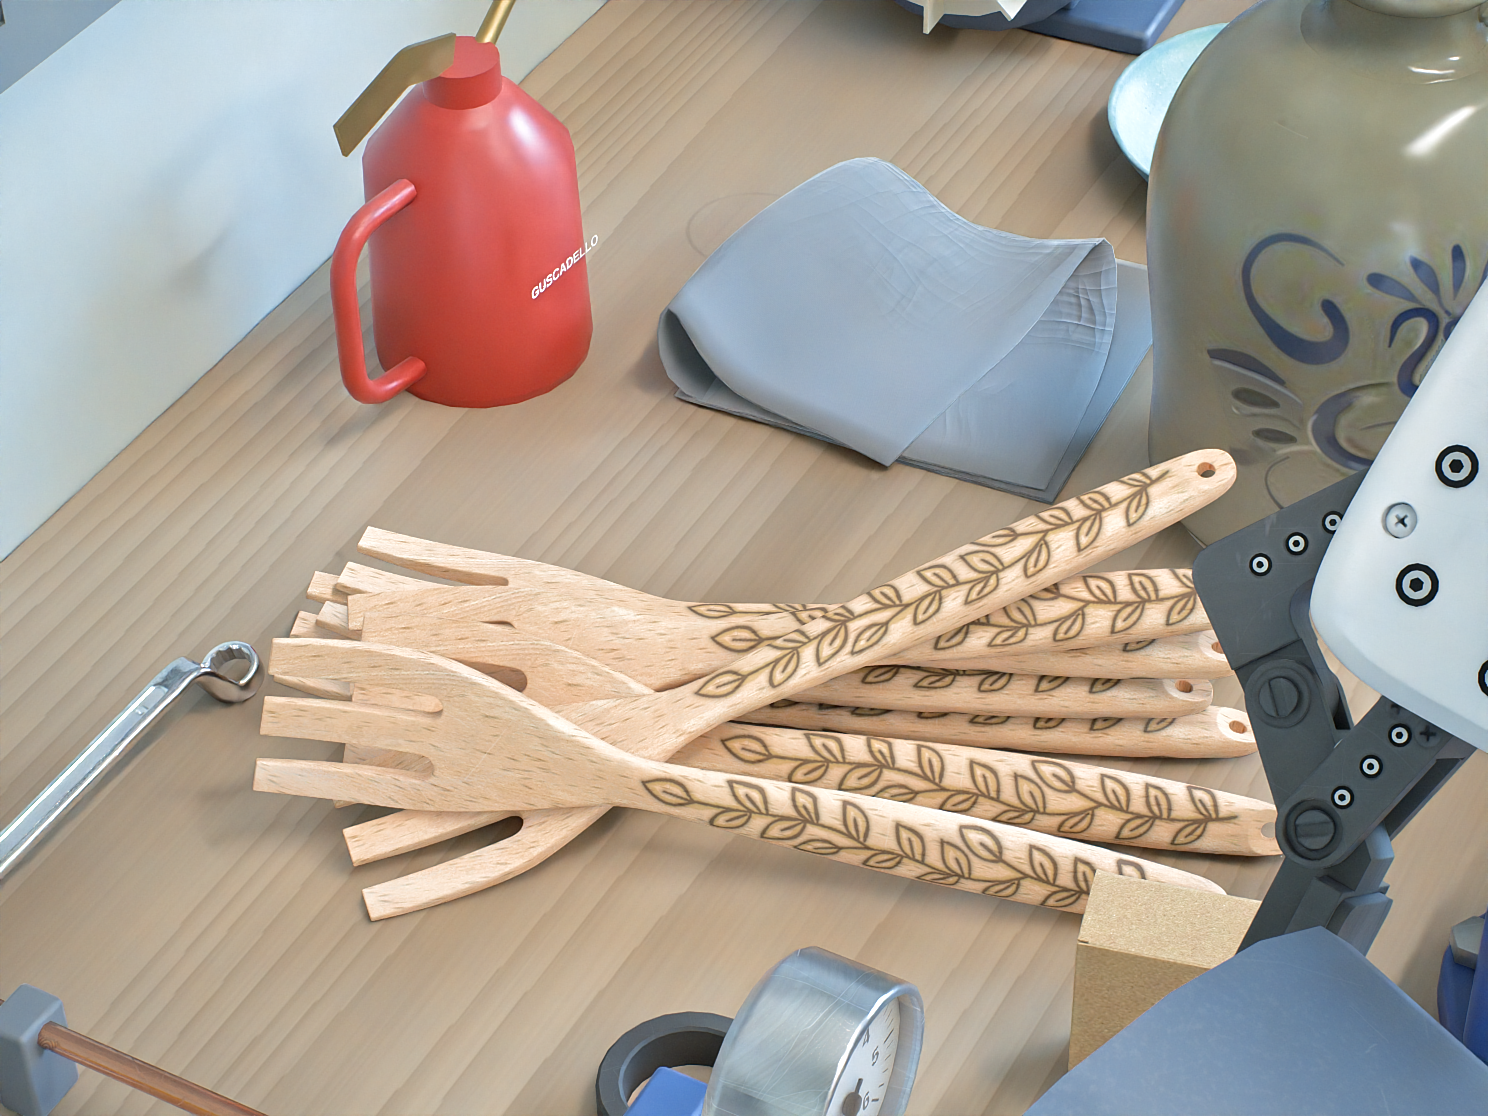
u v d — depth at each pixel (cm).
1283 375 104.3
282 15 119.9
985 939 99.7
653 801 100.2
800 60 137.9
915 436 117.3
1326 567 49.3
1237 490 109.1
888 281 123.0
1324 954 48.0
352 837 101.9
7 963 99.7
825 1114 73.9
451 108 114.9
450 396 119.8
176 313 119.5
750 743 103.1
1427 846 102.3
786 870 102.1
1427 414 48.6
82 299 114.0
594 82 136.9
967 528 114.5
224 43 117.1
